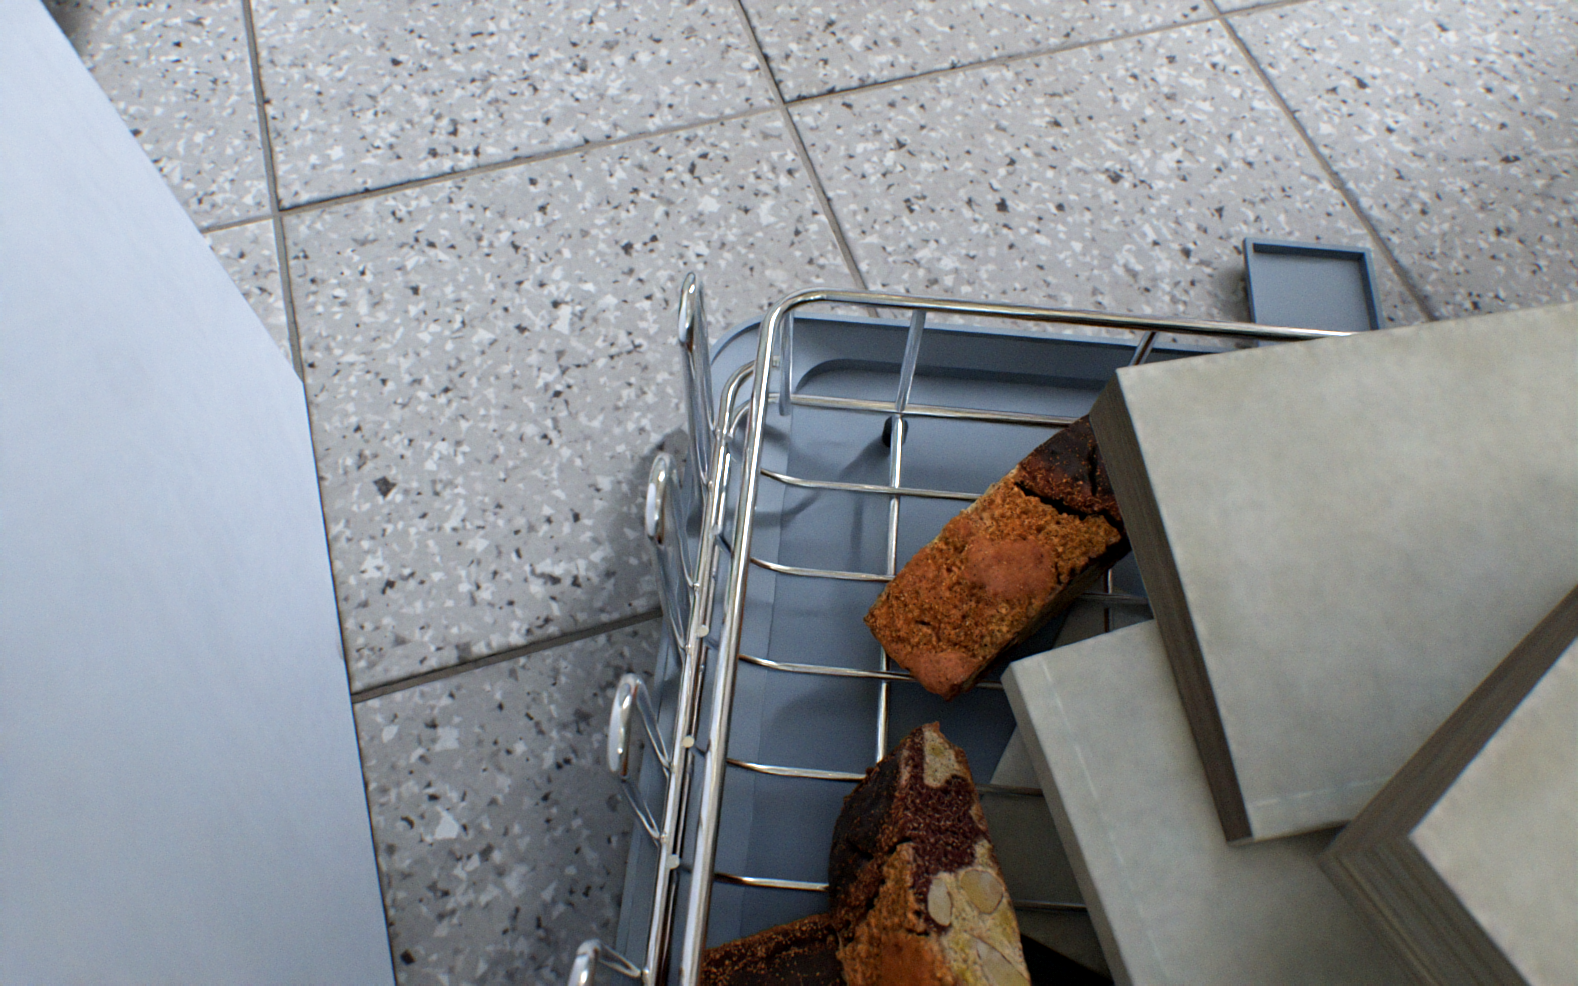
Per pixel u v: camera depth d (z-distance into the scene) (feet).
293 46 1.537
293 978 0.559
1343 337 0.834
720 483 1.031
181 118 1.471
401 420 1.271
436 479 1.237
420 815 1.072
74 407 0.495
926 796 0.850
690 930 0.722
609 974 1.013
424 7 1.580
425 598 1.173
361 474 1.238
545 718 1.119
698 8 1.595
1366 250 1.370
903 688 1.088
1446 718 0.735
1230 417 0.807
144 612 0.508
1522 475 0.795
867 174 1.460
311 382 1.291
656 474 0.747
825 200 1.443
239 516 0.675
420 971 1.008
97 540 0.482
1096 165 1.479
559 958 1.017
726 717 0.795
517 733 1.111
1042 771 0.810
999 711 1.080
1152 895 0.750
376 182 1.429
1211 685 0.739
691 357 0.840
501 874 1.049
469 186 1.432
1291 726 0.731
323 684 0.749
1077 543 0.959
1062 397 1.246
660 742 0.838
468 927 1.027
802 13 1.596
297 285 1.353
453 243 1.389
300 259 1.371
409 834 1.063
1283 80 1.565
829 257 1.395
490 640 1.154
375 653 1.144
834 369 1.253
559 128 1.481
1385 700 0.738
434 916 1.030
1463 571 0.769
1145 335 1.008
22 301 0.474
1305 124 1.527
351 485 1.231
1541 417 0.812
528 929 1.028
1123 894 0.752
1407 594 0.762
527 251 1.386
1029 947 0.978
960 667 0.953
